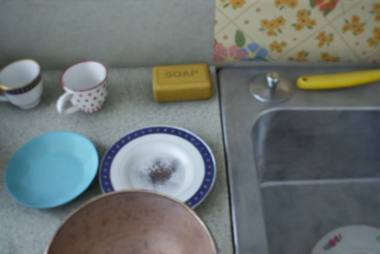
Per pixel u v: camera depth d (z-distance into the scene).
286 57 0.614
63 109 0.511
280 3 0.541
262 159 0.633
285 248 0.598
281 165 0.652
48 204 0.441
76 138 0.502
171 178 0.472
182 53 0.612
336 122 0.583
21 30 0.571
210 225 0.436
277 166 0.654
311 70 0.619
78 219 0.348
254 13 0.554
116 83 0.601
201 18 0.564
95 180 0.479
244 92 0.586
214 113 0.554
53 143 0.505
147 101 0.572
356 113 0.570
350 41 0.589
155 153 0.498
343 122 0.583
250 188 0.471
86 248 0.363
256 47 0.600
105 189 0.447
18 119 0.551
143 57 0.617
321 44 0.594
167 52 0.610
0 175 0.484
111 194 0.339
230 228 0.433
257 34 0.581
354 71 0.619
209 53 0.612
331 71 0.619
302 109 0.565
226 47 0.600
